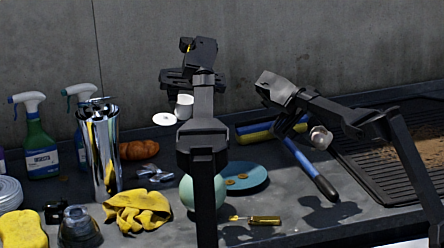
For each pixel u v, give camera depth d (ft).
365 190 7.829
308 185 7.975
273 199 7.786
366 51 9.351
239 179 8.121
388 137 6.344
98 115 7.871
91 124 7.522
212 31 8.811
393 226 7.522
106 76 8.697
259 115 9.244
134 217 7.474
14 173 8.481
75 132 8.344
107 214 7.552
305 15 9.010
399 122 6.355
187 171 5.746
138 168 8.439
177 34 8.726
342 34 9.201
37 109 8.173
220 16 8.773
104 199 7.858
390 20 9.287
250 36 8.938
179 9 8.635
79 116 7.760
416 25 9.390
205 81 6.216
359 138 6.421
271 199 7.788
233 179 8.127
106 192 7.829
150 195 7.567
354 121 6.494
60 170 8.486
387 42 9.376
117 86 8.767
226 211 7.646
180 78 6.835
